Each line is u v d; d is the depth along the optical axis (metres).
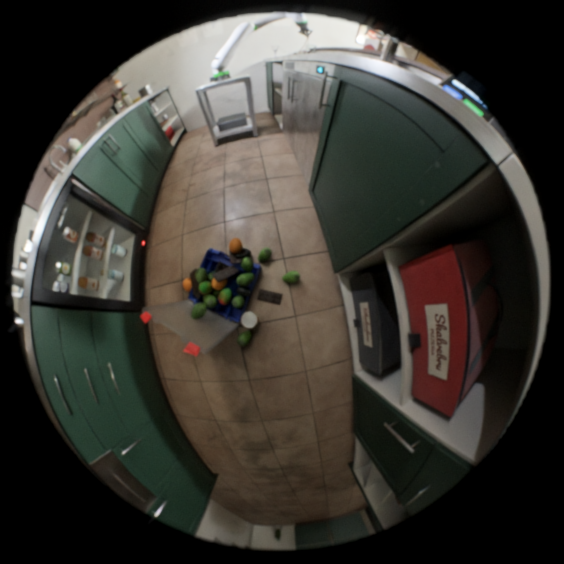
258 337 0.796
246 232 0.896
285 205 0.931
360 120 0.219
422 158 0.133
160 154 0.810
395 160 0.201
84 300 0.286
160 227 0.913
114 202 0.453
